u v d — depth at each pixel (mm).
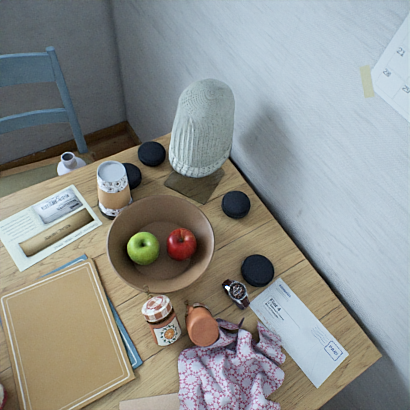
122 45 1498
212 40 896
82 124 1819
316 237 870
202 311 742
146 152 985
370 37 534
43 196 925
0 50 1329
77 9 1358
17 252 844
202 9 878
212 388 700
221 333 726
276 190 933
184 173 858
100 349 752
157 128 1570
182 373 747
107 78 1678
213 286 851
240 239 920
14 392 710
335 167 709
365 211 692
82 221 898
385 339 814
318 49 624
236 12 771
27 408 692
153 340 779
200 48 963
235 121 964
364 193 674
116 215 892
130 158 1012
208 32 897
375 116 582
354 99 603
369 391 974
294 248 924
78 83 1615
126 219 864
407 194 594
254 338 802
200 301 830
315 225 851
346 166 683
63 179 956
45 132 1734
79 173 970
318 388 767
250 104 869
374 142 605
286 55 696
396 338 780
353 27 550
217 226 932
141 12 1193
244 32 776
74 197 929
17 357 731
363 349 816
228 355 752
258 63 779
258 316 827
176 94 1231
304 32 635
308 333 819
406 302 705
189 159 826
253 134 914
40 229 878
